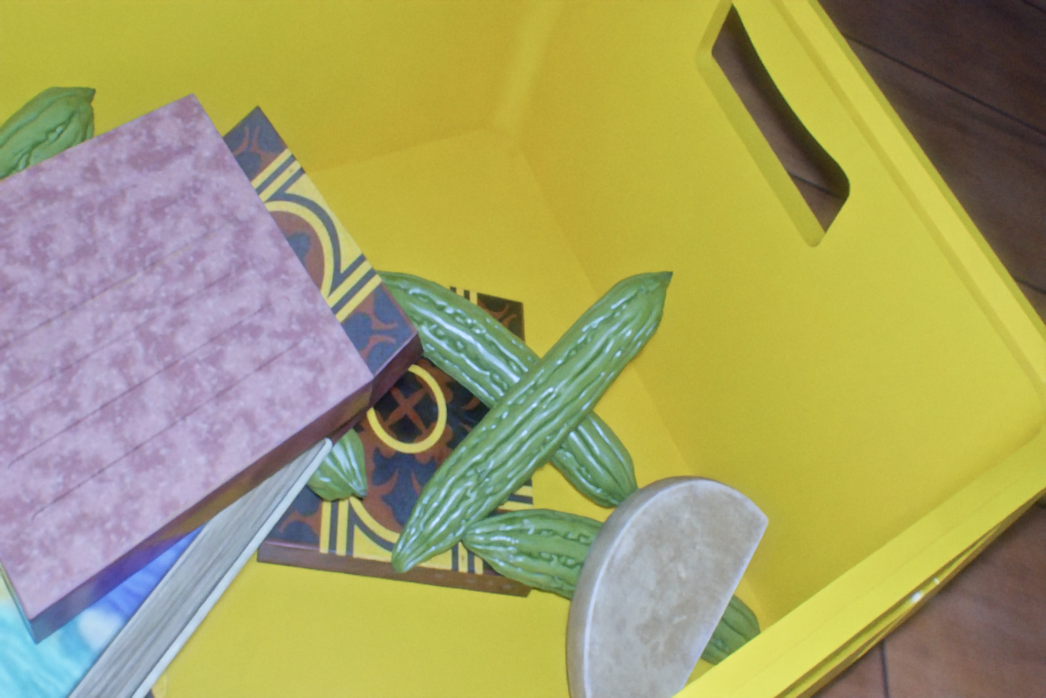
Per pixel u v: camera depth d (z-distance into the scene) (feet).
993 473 1.332
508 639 1.783
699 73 1.874
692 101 1.901
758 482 1.940
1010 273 2.908
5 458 1.225
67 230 1.401
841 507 1.781
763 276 1.834
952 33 3.472
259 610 1.659
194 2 1.705
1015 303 1.477
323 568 1.719
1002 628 2.248
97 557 1.195
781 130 2.867
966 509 1.283
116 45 1.672
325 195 2.129
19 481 1.216
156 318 1.375
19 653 1.199
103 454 1.258
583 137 2.189
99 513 1.221
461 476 1.705
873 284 1.641
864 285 1.656
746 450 1.951
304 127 2.045
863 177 1.620
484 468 1.708
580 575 1.704
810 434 1.810
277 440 1.326
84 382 1.298
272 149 1.766
